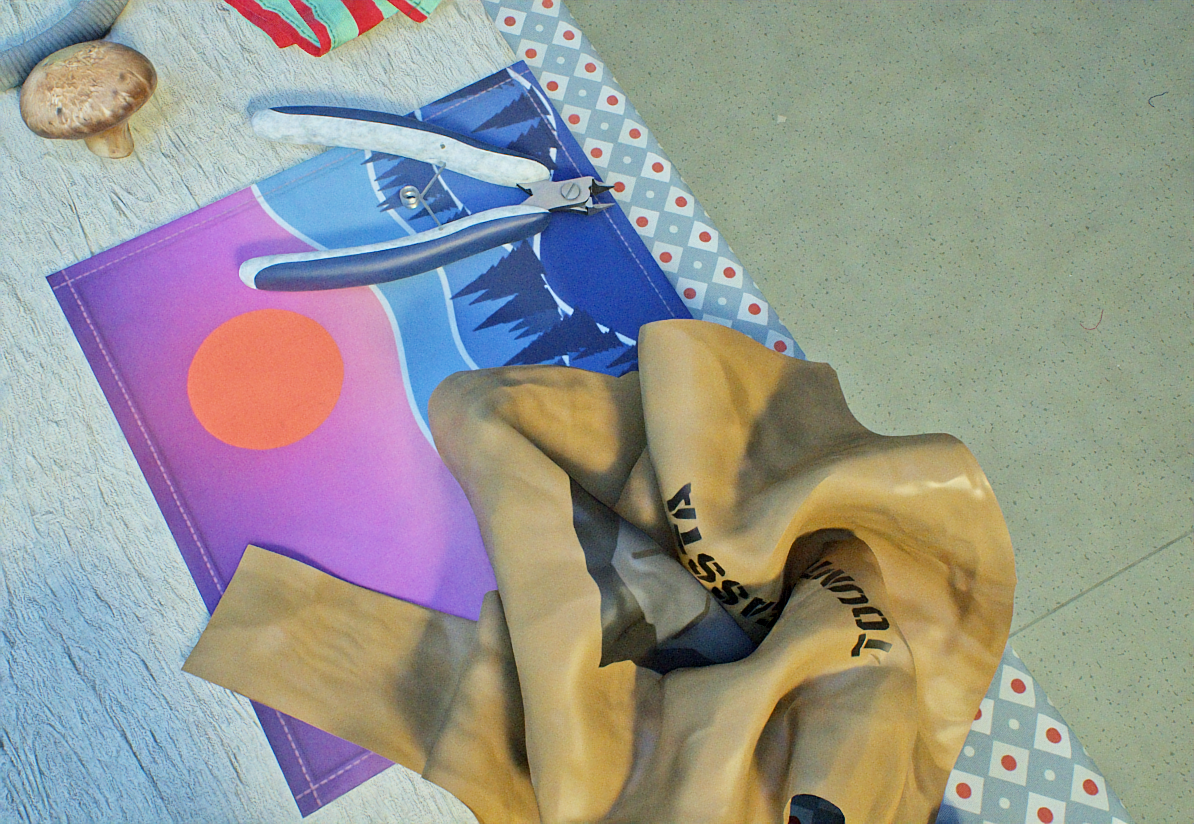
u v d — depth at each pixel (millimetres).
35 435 443
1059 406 1419
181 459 437
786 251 1489
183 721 408
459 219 458
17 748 405
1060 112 1558
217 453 438
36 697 410
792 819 399
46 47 486
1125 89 1569
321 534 428
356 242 469
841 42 1596
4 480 437
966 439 1404
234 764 403
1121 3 1615
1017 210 1509
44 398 448
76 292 460
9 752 404
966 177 1526
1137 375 1433
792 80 1576
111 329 455
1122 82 1573
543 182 471
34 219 474
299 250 467
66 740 406
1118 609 1337
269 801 399
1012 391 1426
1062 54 1588
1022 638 1325
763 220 1504
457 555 425
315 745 403
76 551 428
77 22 490
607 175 483
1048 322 1457
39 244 470
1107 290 1471
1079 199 1515
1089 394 1425
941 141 1544
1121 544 1362
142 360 451
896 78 1577
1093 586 1346
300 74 497
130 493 436
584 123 492
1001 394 1424
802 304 1464
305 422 442
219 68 498
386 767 400
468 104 491
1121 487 1385
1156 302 1466
